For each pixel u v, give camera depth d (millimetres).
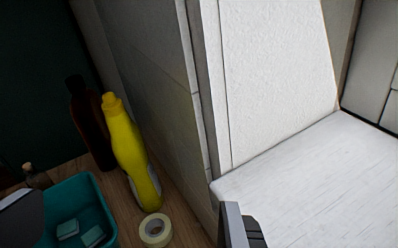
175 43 217
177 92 266
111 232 455
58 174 595
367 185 236
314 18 233
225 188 258
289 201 236
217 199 256
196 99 238
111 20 414
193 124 262
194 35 201
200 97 241
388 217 210
